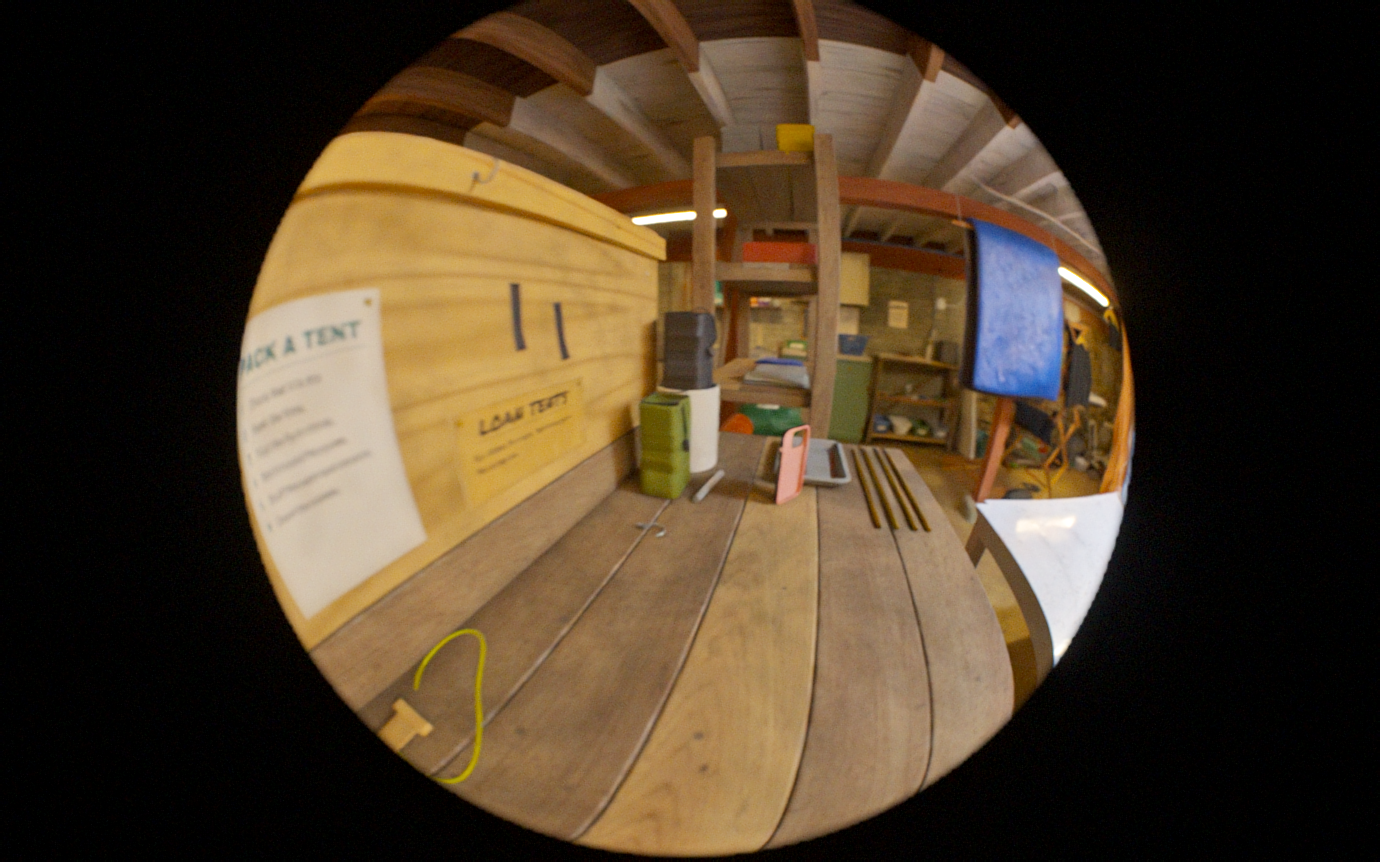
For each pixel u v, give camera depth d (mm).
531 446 440
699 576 434
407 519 255
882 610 339
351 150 96
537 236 394
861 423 2967
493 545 367
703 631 339
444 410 302
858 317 3175
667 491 634
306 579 119
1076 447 2050
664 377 734
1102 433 1962
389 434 237
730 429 1451
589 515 577
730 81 929
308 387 148
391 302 222
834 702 227
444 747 127
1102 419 1950
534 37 446
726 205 1745
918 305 2912
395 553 235
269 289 76
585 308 529
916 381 3123
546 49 526
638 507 611
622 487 685
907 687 218
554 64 597
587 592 394
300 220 85
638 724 219
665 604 382
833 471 727
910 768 109
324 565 148
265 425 98
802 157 817
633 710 235
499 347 369
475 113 748
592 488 593
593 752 181
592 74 776
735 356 1982
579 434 551
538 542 454
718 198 1755
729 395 1110
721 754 186
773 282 1306
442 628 272
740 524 558
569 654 295
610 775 158
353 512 193
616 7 411
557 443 496
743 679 272
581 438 557
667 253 3647
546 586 396
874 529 517
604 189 2247
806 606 368
